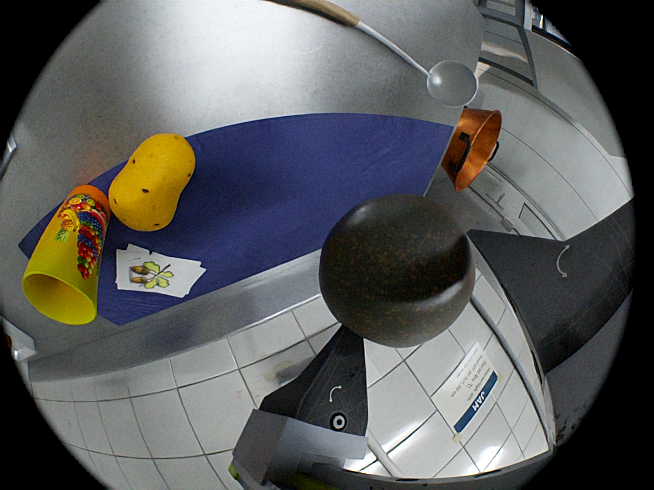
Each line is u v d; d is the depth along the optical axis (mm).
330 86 181
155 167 110
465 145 442
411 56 174
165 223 147
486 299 424
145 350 266
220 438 203
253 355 326
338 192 331
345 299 58
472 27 123
